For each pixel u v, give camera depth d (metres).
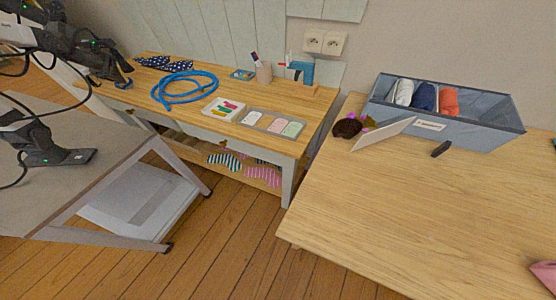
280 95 0.747
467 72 0.560
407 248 0.382
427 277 0.349
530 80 0.517
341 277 0.941
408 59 0.595
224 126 0.634
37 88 2.189
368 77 0.693
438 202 0.444
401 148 0.555
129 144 0.625
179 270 0.974
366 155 0.541
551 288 0.321
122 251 1.038
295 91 0.747
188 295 0.906
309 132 0.607
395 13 0.519
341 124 0.577
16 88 2.198
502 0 0.426
